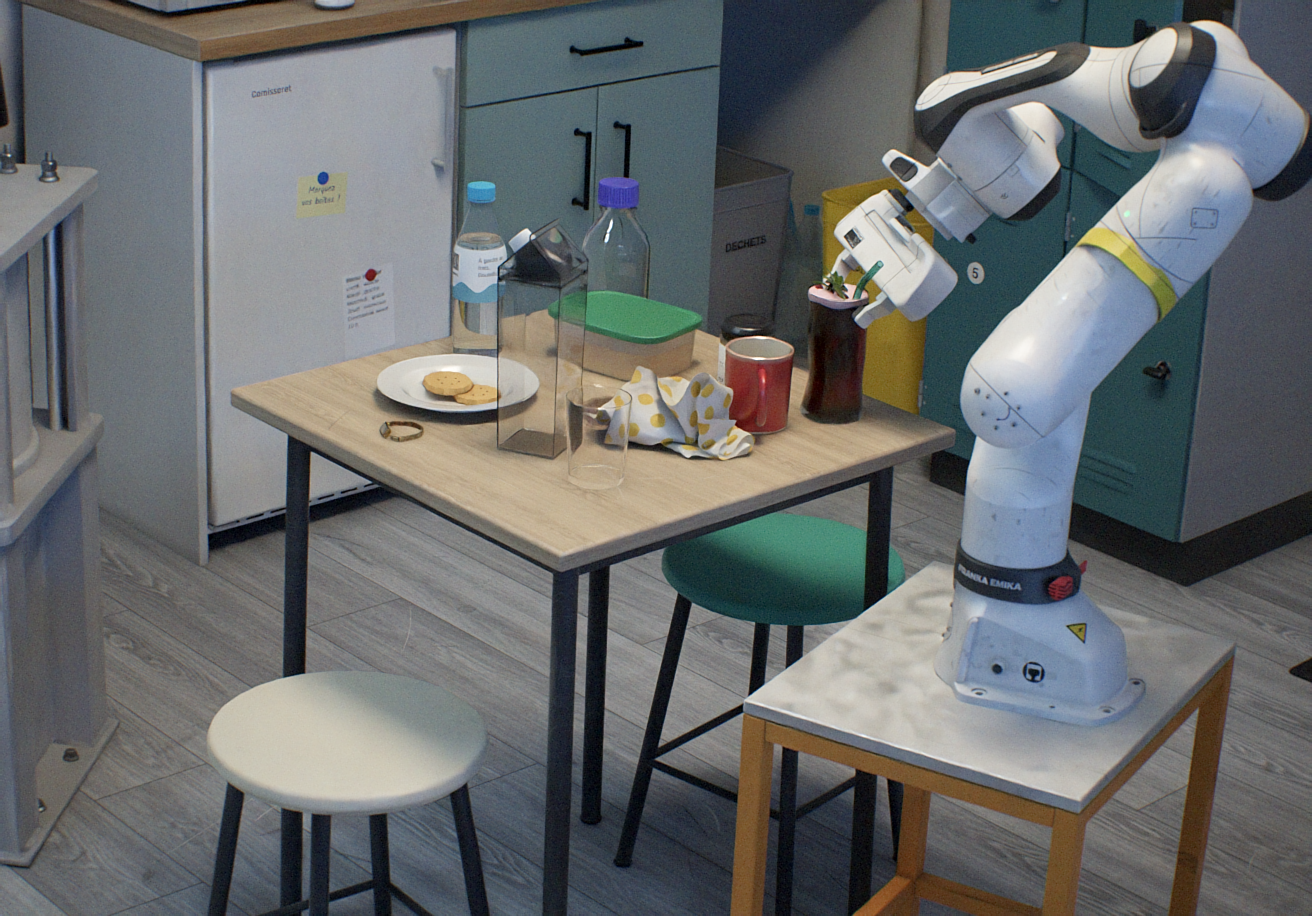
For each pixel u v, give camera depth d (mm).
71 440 3647
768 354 3108
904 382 5100
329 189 4430
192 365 4356
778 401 3062
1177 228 2551
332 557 4537
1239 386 4486
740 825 2793
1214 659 2869
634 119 4845
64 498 3707
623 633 4306
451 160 4590
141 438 4533
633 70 4807
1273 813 3809
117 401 4568
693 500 2882
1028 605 2733
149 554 4514
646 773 3562
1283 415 4612
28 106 4594
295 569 3209
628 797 3798
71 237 3576
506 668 4169
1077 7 4400
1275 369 4550
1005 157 2926
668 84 4876
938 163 3032
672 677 3516
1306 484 4735
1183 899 3015
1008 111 2939
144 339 4455
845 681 2790
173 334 4380
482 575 4494
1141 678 2800
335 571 4484
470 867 3008
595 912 3500
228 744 2934
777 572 3431
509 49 4597
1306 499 4751
